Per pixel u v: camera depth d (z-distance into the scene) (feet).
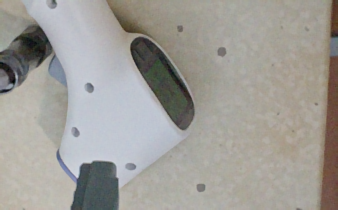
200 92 1.356
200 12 1.307
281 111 1.341
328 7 1.267
